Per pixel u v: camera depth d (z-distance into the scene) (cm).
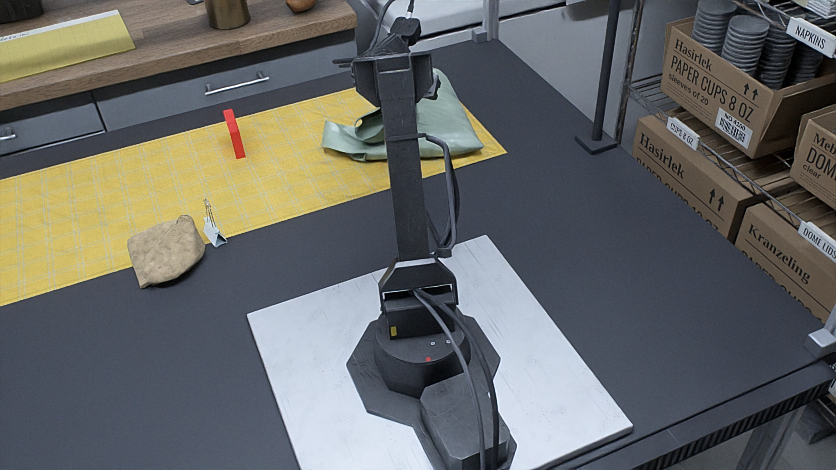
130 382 108.1
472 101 160.3
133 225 134.7
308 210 135.4
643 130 213.2
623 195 134.1
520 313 112.0
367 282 118.6
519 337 108.5
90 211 138.4
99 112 174.9
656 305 114.1
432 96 131.5
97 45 173.4
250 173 144.8
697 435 97.2
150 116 178.3
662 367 105.3
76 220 136.6
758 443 126.0
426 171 142.3
